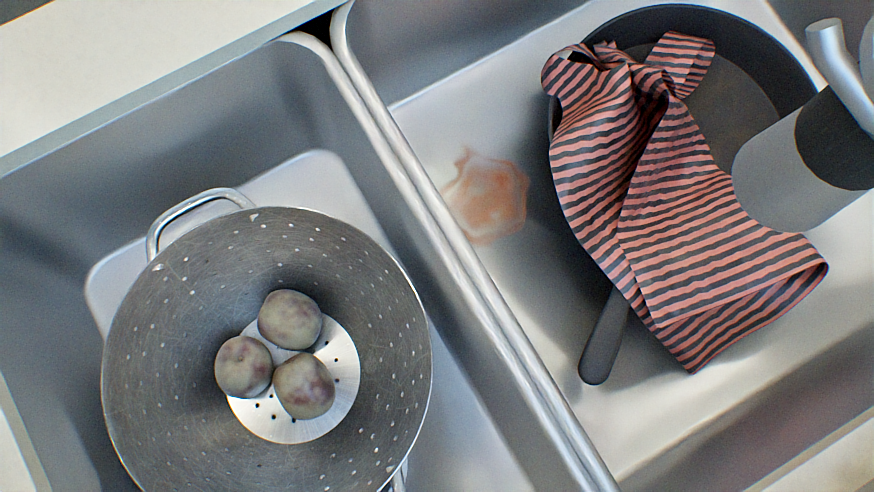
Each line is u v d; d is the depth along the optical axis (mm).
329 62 519
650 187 651
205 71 514
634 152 681
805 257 607
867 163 202
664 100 653
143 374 578
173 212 574
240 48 512
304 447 621
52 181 534
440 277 521
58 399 519
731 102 721
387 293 599
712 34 719
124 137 533
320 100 602
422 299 675
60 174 531
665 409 653
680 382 659
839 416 477
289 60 549
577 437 456
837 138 204
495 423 647
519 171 709
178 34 501
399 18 589
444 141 716
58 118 485
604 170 640
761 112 718
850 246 692
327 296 645
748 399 652
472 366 609
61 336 581
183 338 613
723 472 502
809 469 432
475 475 638
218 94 548
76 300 652
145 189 616
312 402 591
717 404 655
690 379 660
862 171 206
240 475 588
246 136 627
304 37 524
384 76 664
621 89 618
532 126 721
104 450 544
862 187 216
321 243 606
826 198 228
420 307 551
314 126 662
